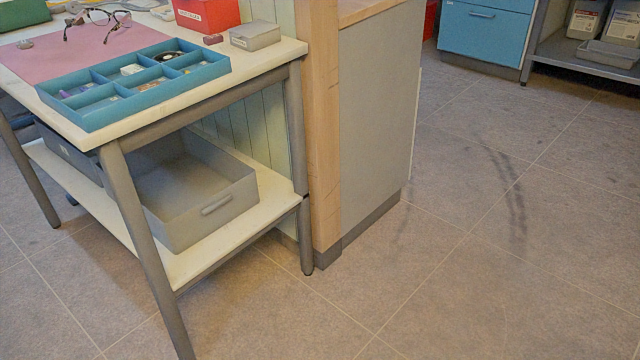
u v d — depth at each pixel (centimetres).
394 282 159.2
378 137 157.8
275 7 116.8
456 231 178.1
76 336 147.1
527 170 207.6
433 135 233.9
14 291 162.8
